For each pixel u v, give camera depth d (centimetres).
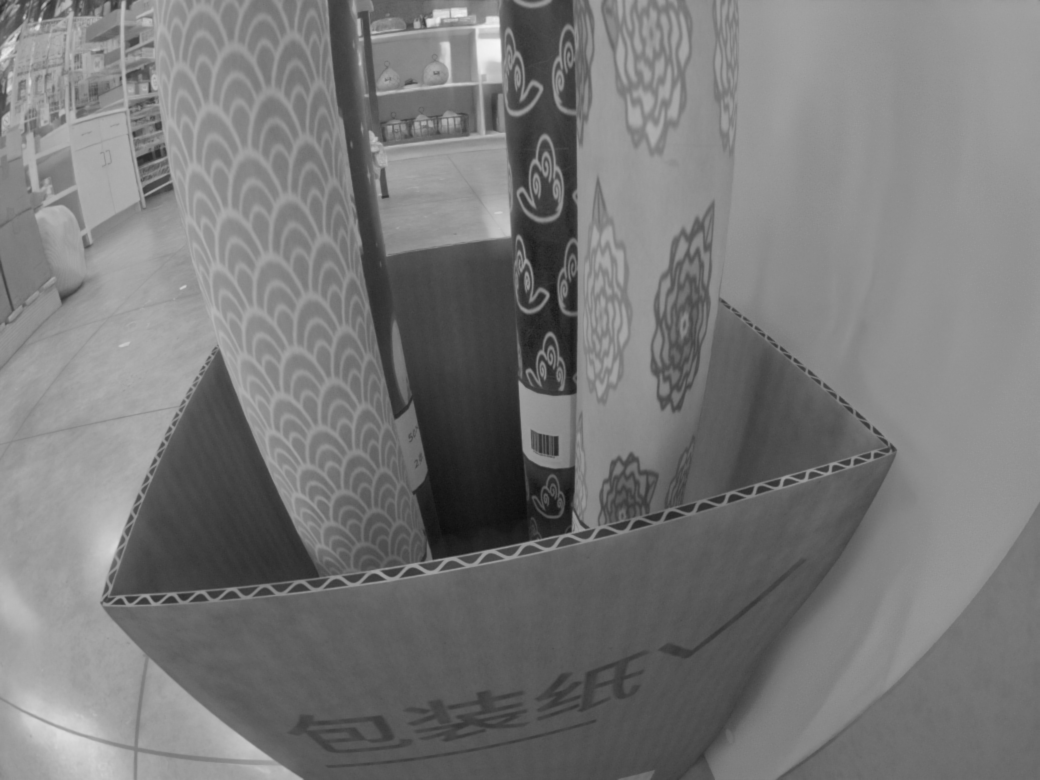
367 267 18.6
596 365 13.2
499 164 246.7
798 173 16.8
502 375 30.5
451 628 10.4
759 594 13.3
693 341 12.2
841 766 14.0
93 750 26.6
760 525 11.1
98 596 43.1
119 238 220.5
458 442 32.4
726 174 10.2
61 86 216.3
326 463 11.6
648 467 14.2
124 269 159.1
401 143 285.2
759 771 23.8
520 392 24.9
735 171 20.7
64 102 234.8
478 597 10.0
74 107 232.6
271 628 9.3
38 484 58.3
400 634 10.2
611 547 10.0
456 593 9.7
